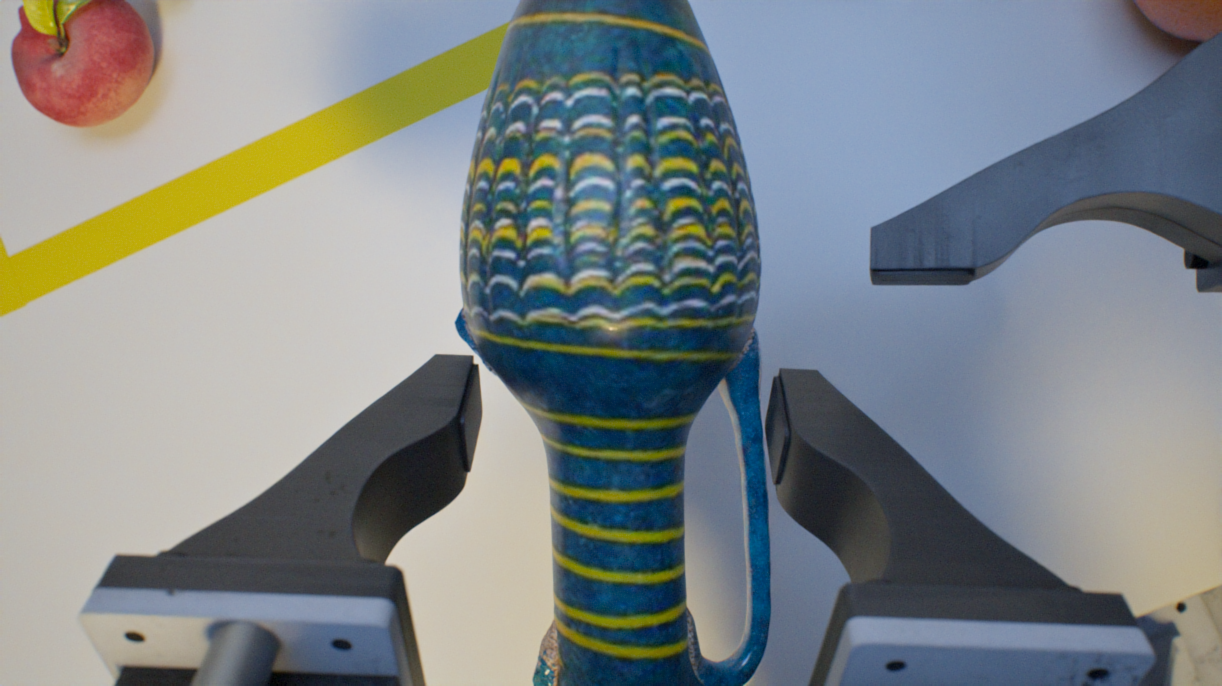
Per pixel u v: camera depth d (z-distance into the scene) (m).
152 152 0.328
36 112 0.331
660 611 0.178
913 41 0.306
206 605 0.120
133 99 0.313
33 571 0.328
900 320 0.305
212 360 0.324
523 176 0.155
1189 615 0.534
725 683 0.196
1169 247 0.298
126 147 0.328
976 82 0.304
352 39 0.322
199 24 0.327
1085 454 0.299
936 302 0.304
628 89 0.153
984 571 0.142
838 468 0.163
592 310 0.152
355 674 0.127
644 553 0.174
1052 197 0.157
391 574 0.125
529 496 0.314
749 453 0.194
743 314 0.166
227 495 0.323
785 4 0.310
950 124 0.305
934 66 0.306
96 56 0.297
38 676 0.328
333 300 0.321
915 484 0.158
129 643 0.123
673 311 0.154
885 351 0.305
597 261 0.151
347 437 0.162
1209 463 0.296
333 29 0.323
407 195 0.320
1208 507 0.296
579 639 0.178
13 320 0.331
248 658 0.115
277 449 0.322
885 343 0.305
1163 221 0.165
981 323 0.303
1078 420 0.300
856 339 0.306
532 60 0.158
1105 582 0.298
